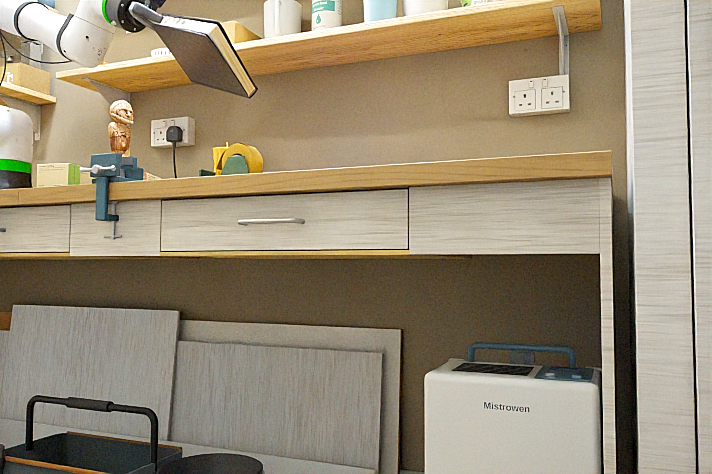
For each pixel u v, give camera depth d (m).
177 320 1.943
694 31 0.920
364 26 1.567
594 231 1.006
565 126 1.578
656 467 0.921
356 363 1.706
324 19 1.702
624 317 1.503
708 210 0.901
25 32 1.740
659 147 0.941
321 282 1.820
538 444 1.084
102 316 2.061
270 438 1.775
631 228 1.132
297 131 1.877
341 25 1.734
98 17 1.630
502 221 1.064
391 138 1.759
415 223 1.124
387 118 1.766
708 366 0.891
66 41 1.644
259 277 1.902
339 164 1.817
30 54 2.201
